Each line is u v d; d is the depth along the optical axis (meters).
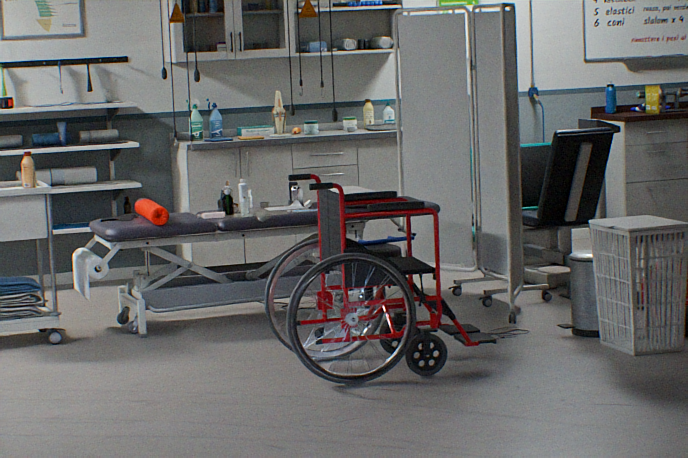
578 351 8.244
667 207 11.979
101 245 11.243
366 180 11.270
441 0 11.815
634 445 6.420
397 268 7.731
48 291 10.894
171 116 11.303
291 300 7.606
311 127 11.278
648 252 8.018
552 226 10.438
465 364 8.049
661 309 8.346
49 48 11.006
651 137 11.883
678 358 7.980
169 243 9.147
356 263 7.687
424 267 7.860
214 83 11.373
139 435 6.913
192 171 10.892
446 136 10.208
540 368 7.886
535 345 8.439
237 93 11.430
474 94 10.007
